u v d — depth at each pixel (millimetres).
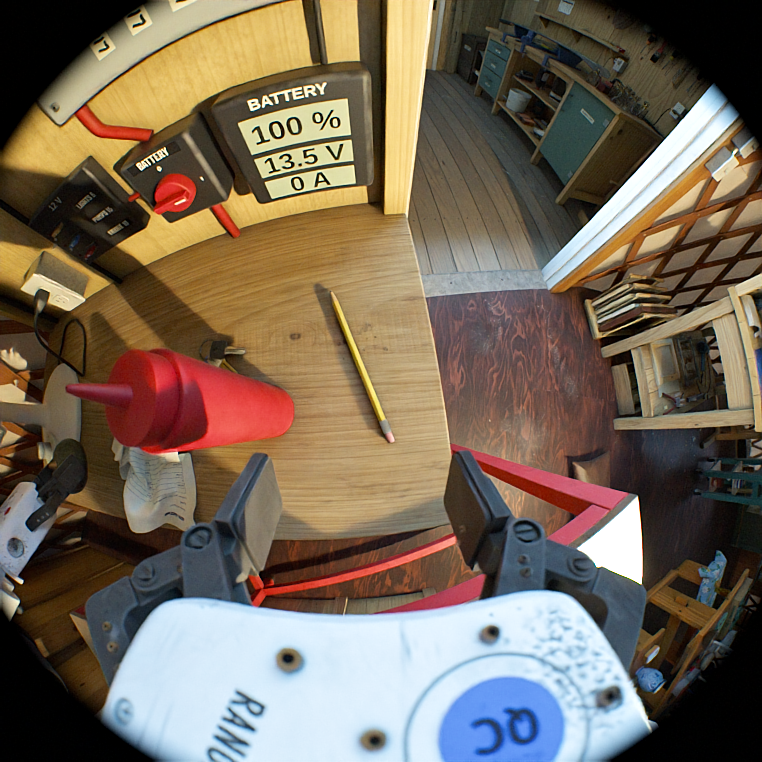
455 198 1358
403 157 206
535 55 718
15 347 253
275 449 250
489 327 1216
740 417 349
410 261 284
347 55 102
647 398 878
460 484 90
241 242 291
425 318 272
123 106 67
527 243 1311
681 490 1040
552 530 1047
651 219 530
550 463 1107
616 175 989
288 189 209
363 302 275
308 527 237
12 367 265
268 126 133
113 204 146
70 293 204
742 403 346
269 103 112
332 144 166
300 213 297
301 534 235
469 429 1138
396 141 185
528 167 1454
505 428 1138
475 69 1506
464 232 1310
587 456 1109
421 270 1263
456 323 1218
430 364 264
